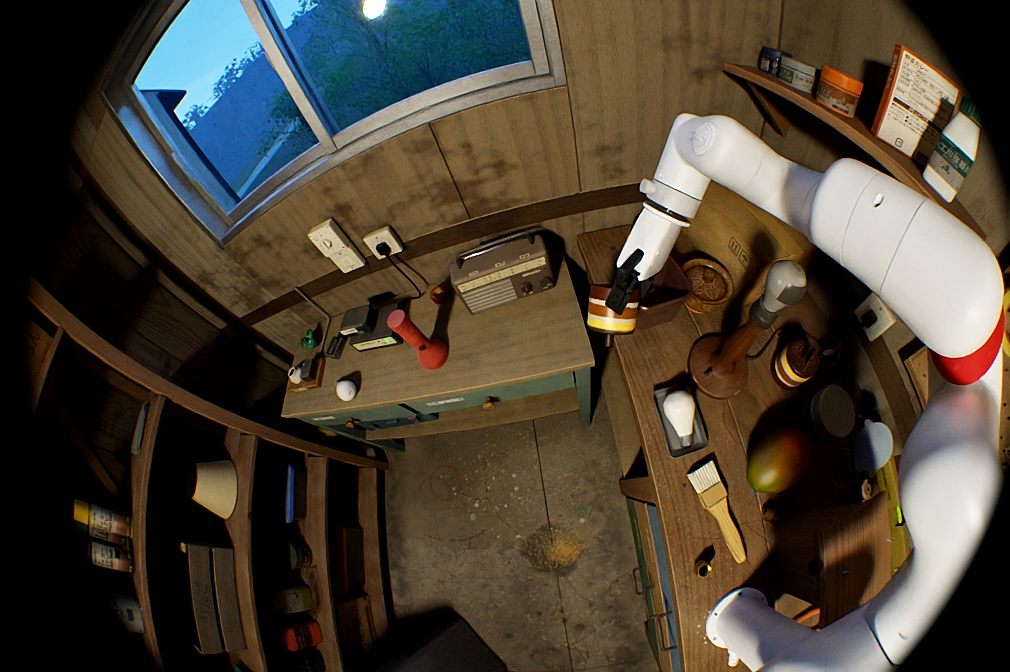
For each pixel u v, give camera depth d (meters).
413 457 1.387
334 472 1.297
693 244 0.678
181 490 0.462
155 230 0.394
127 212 0.283
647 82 0.445
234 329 0.880
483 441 1.370
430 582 1.015
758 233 0.474
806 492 0.329
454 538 1.129
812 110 0.231
